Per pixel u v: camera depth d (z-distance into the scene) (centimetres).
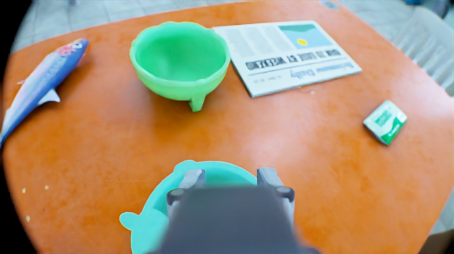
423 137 39.4
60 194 22.0
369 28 62.7
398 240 26.5
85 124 27.5
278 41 45.8
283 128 33.7
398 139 37.5
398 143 36.9
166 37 33.2
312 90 40.2
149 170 25.9
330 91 41.0
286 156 30.9
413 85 49.5
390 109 38.7
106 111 29.3
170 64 35.0
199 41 34.7
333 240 25.2
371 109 40.6
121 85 32.3
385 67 51.1
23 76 29.5
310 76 41.2
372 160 33.5
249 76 37.8
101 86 31.5
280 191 11.0
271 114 34.8
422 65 84.5
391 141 36.8
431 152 37.5
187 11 47.5
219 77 28.6
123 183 24.4
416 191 31.7
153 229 17.4
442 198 31.9
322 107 38.1
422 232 27.7
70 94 29.6
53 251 18.5
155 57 33.1
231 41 42.5
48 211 20.6
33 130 25.3
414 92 47.8
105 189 23.6
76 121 27.4
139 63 29.6
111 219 21.9
